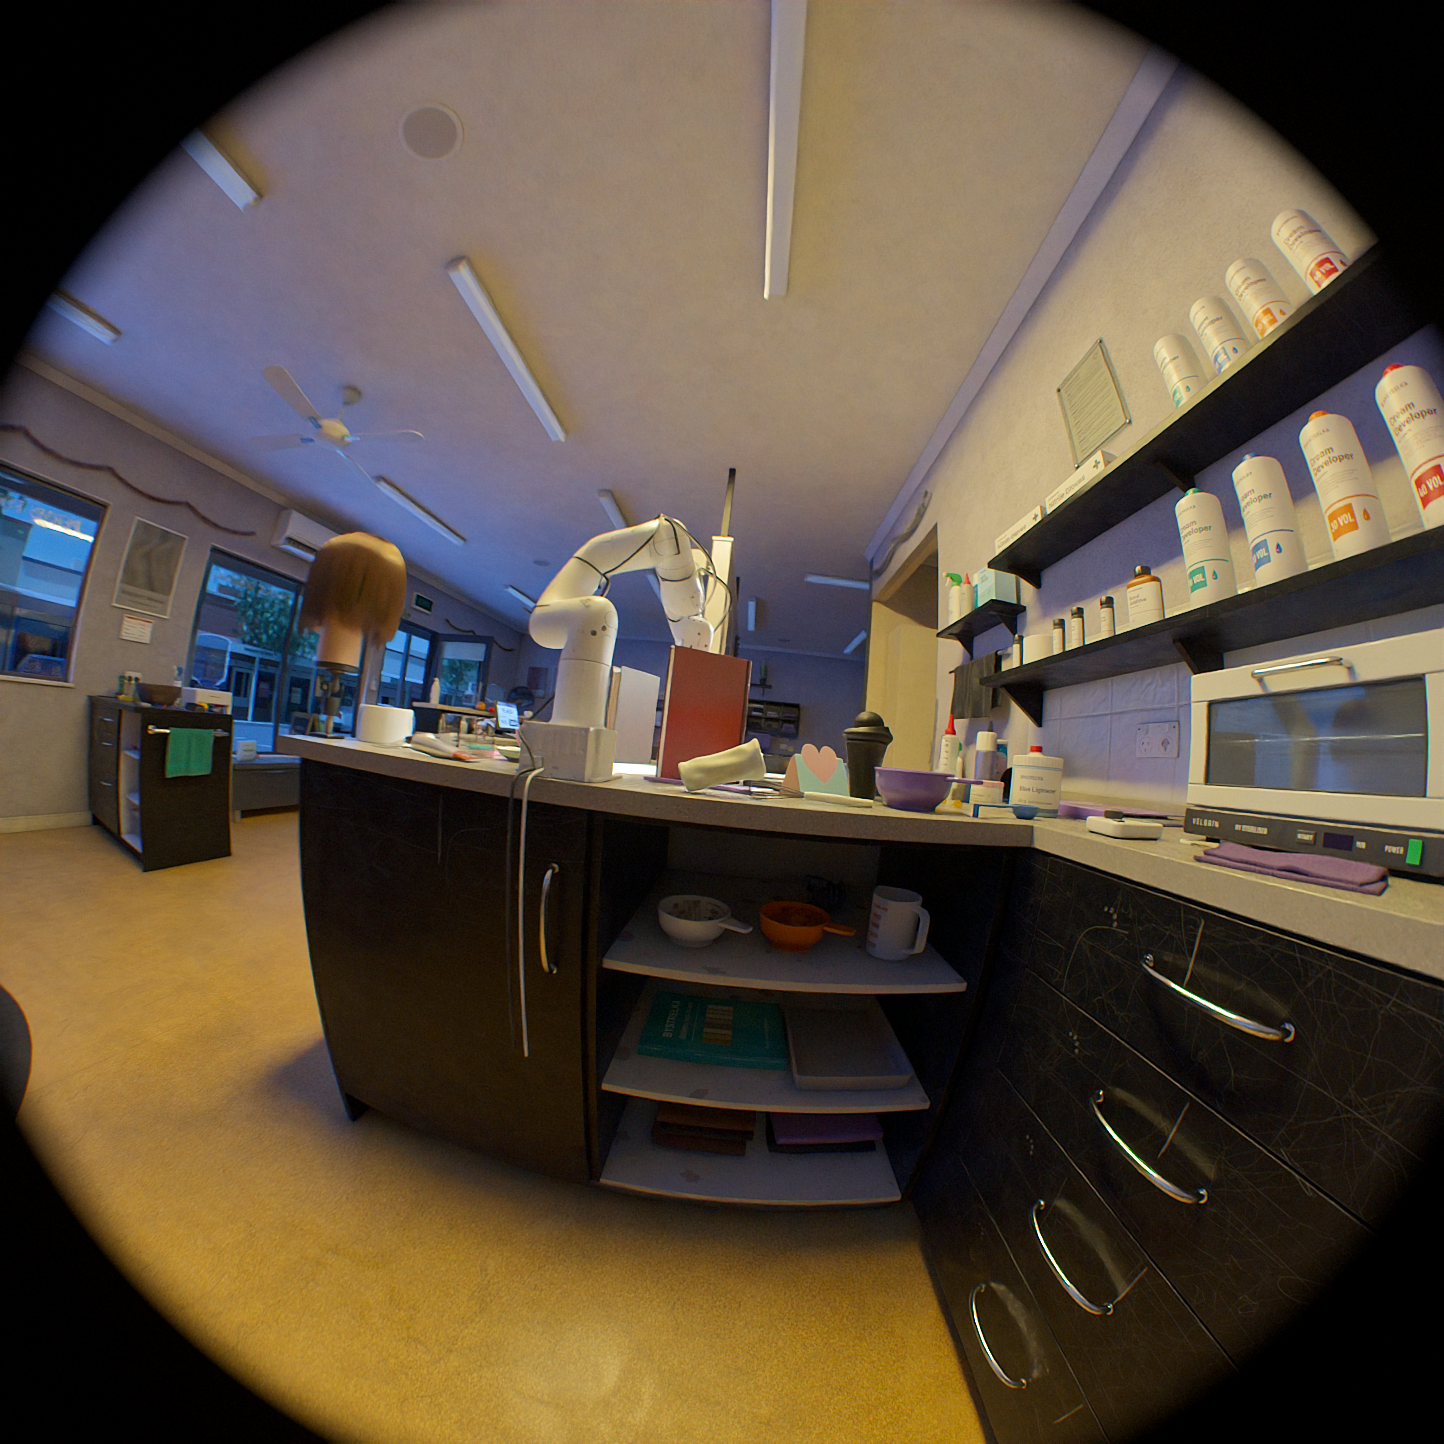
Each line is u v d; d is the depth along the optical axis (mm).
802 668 6953
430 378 1490
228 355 859
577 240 902
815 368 1525
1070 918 421
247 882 1380
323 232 554
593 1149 566
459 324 1201
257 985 819
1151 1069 238
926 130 443
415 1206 432
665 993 900
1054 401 929
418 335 1204
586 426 2018
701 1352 284
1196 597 451
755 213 818
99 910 606
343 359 1201
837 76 335
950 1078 554
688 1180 589
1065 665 815
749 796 623
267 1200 276
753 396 1755
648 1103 797
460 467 2325
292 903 1384
